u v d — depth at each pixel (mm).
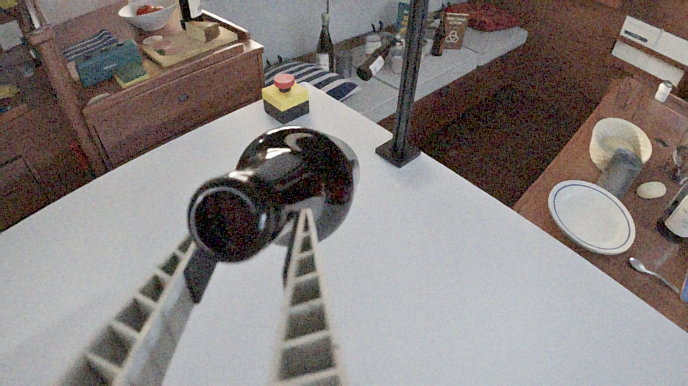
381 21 1994
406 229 552
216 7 1304
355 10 1809
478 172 1923
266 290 475
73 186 1062
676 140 990
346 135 710
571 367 398
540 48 2295
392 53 1675
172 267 99
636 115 1078
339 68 1631
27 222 533
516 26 2318
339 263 508
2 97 887
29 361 372
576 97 2269
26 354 378
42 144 919
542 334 432
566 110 2370
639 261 656
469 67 1923
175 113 915
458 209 583
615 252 651
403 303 466
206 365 399
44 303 433
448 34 1873
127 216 554
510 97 2494
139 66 838
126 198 581
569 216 737
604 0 1698
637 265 654
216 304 457
